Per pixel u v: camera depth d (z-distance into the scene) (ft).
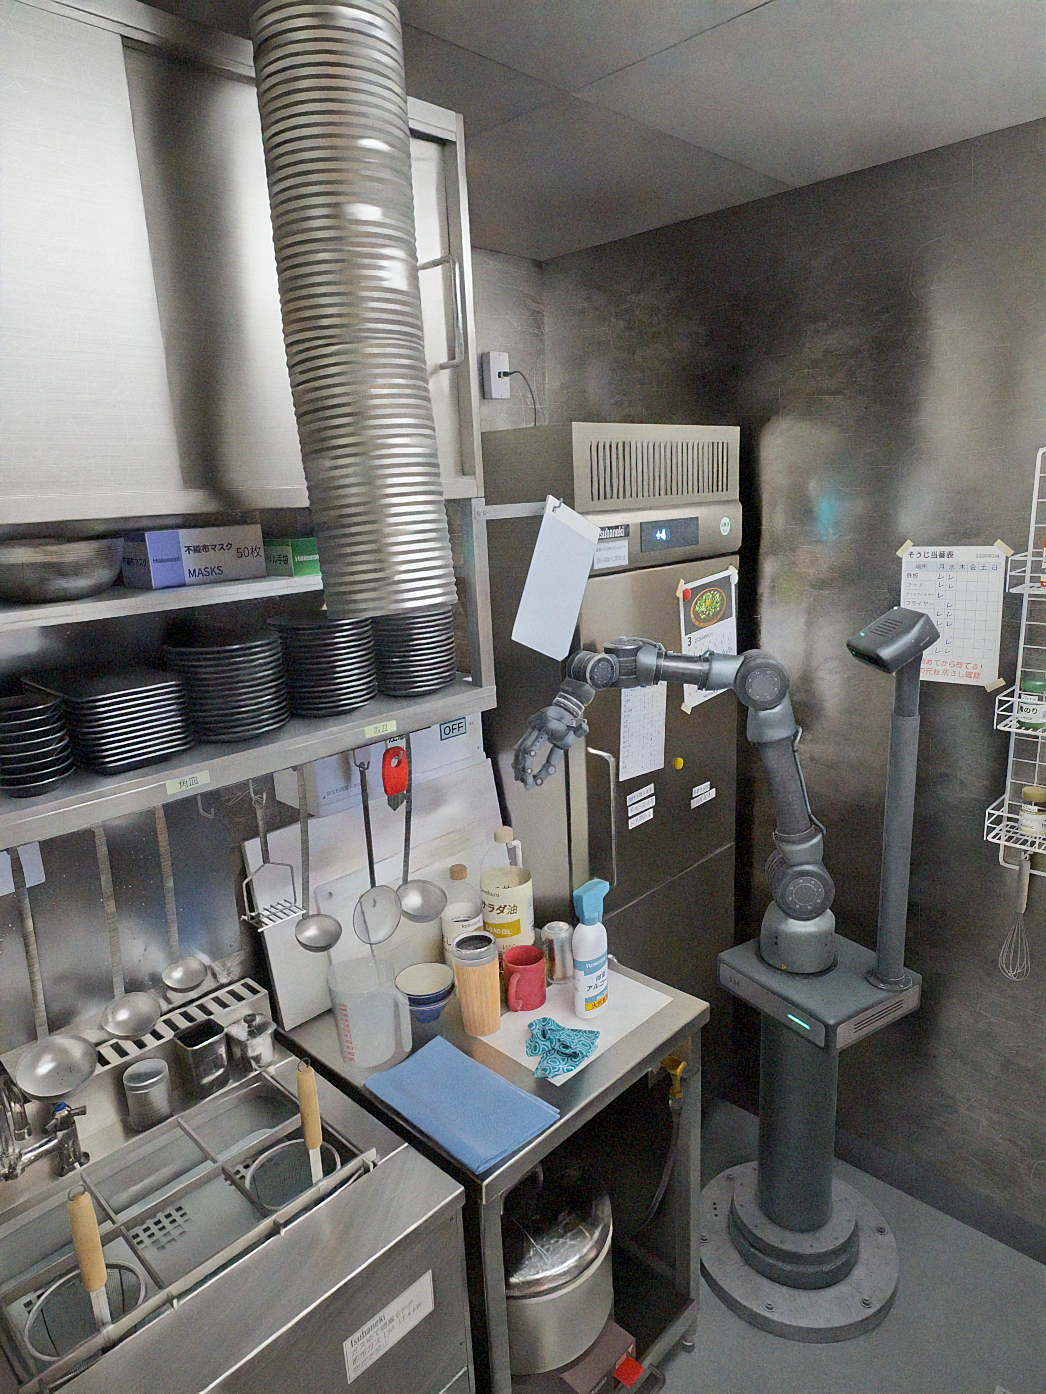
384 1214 4.018
